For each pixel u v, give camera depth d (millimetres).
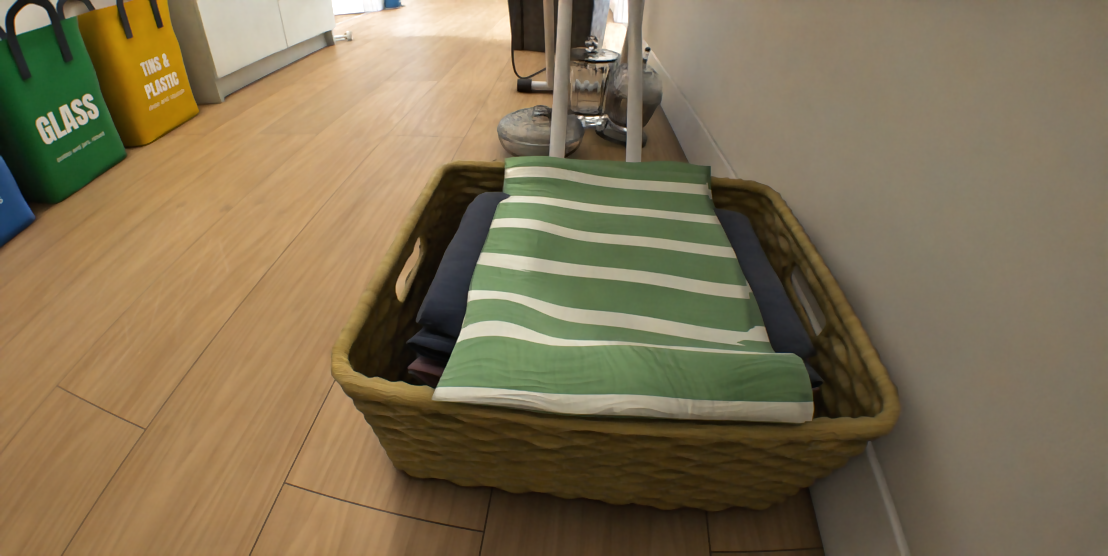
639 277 320
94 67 891
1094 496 75
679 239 357
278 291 546
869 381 229
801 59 402
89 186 847
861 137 302
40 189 762
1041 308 129
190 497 314
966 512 146
